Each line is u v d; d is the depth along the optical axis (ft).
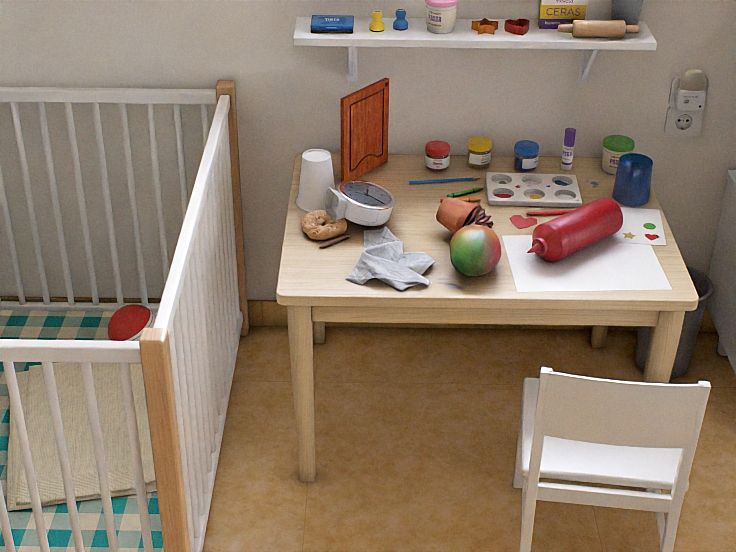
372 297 7.095
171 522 6.334
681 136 8.719
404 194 8.202
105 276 9.450
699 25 8.245
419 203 8.093
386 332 9.600
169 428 5.970
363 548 7.543
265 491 7.985
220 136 7.882
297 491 7.988
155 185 8.815
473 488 8.031
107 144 8.799
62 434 6.068
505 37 7.925
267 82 8.512
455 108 8.611
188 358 6.742
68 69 8.471
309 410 7.695
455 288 7.178
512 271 7.350
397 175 8.446
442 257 7.487
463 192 8.186
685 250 9.264
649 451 6.991
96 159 8.869
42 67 8.464
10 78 8.514
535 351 9.396
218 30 8.298
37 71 8.482
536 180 8.374
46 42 8.359
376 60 8.411
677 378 9.112
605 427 6.379
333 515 7.796
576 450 6.992
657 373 7.486
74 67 8.462
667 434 6.368
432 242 7.646
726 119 8.640
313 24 7.938
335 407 8.765
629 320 7.281
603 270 7.371
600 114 8.627
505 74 8.461
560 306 7.117
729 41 8.308
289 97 8.576
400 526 7.715
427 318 7.287
